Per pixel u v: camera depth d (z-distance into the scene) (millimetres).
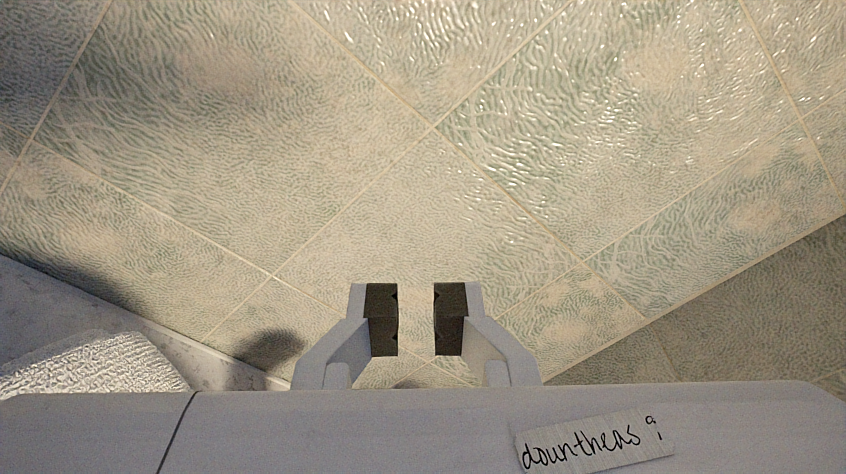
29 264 417
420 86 340
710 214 434
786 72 352
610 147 382
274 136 357
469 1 307
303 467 94
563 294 488
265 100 339
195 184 378
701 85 354
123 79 322
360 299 145
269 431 100
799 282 438
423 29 316
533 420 103
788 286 443
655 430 101
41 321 400
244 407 105
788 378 405
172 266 430
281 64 324
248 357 518
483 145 374
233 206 393
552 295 488
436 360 543
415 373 556
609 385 111
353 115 351
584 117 364
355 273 450
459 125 361
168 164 365
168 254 421
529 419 103
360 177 384
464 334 143
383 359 536
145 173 369
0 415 102
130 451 96
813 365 397
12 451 96
